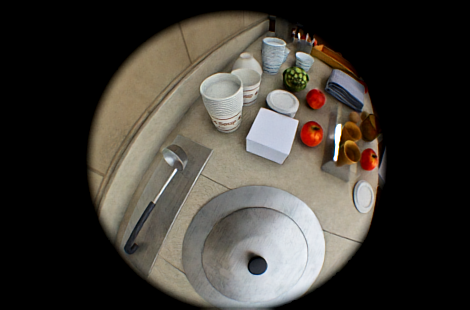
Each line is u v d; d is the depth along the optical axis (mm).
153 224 321
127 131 288
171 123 410
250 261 240
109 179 274
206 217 326
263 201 334
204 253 286
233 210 330
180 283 263
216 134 413
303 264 259
